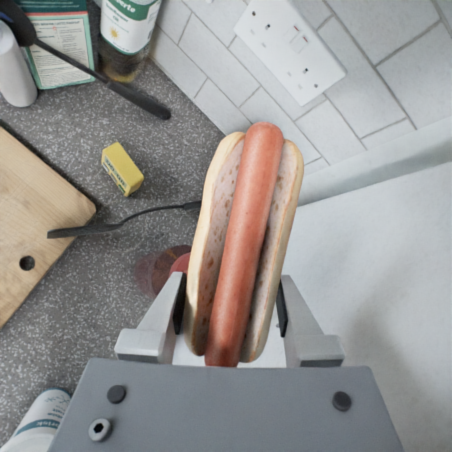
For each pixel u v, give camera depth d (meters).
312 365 0.102
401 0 0.234
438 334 0.168
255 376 0.090
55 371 0.359
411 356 0.171
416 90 0.283
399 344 0.184
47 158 0.394
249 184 0.127
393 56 0.272
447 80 0.258
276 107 0.423
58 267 0.382
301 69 0.339
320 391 0.085
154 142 0.476
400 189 0.311
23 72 0.325
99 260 0.410
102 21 0.354
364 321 0.222
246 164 0.128
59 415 0.283
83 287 0.394
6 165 0.352
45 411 0.281
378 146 0.375
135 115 0.466
